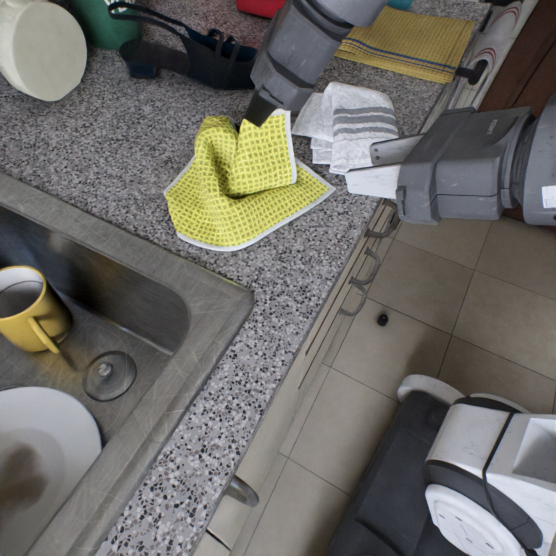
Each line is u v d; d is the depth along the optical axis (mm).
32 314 533
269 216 499
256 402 391
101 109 623
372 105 589
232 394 395
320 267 476
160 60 649
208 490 352
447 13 776
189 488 353
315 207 527
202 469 360
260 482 999
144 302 521
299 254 486
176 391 393
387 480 1009
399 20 758
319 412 1280
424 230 1682
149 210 519
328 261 481
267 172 496
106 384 565
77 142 583
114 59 691
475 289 1533
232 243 483
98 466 359
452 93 1396
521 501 584
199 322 433
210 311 440
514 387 1339
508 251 1629
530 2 1235
